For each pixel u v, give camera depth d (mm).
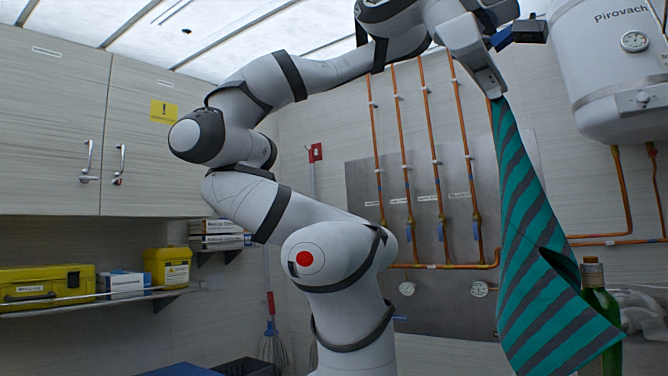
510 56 1364
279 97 614
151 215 1122
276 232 552
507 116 464
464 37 408
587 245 1130
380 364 466
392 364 482
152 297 1109
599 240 1137
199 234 1563
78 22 1128
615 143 1008
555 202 1230
